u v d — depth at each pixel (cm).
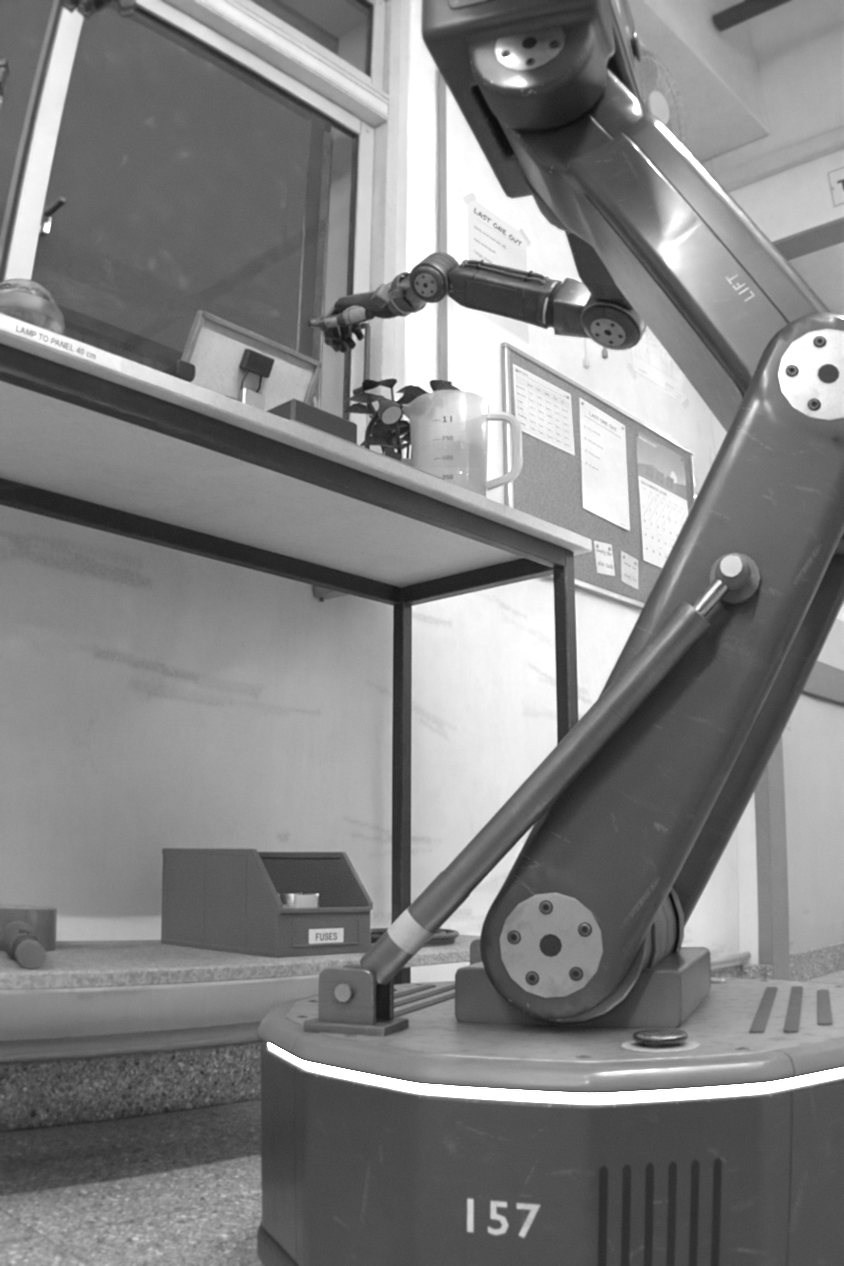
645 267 81.9
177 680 156.2
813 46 298.6
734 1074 55.1
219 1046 149.4
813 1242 54.4
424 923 68.3
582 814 69.3
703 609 66.9
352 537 157.1
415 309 161.1
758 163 303.2
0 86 101.3
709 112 297.2
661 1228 53.1
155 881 147.8
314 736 174.7
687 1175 53.9
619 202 82.1
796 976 295.9
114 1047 133.8
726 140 310.0
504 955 69.0
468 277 153.8
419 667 196.2
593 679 238.6
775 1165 54.3
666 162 81.4
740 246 77.7
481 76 87.8
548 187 94.7
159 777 151.2
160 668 154.2
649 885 66.8
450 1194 56.1
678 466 283.2
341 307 166.6
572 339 254.7
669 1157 54.1
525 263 244.5
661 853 67.0
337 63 208.9
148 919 145.9
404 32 227.0
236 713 163.5
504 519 148.9
